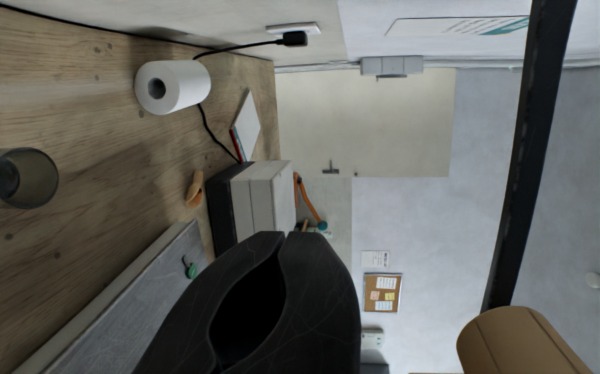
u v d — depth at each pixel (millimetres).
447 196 2883
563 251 2106
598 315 1787
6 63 249
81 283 327
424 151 2613
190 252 491
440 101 2449
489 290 382
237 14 376
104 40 357
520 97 306
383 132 2615
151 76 406
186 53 561
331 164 2722
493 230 2925
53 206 295
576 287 1966
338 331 85
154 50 462
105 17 313
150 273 384
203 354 81
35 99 274
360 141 2673
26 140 266
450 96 2421
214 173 700
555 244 2201
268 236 143
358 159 2730
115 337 313
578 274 1950
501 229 356
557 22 264
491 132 2613
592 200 1837
